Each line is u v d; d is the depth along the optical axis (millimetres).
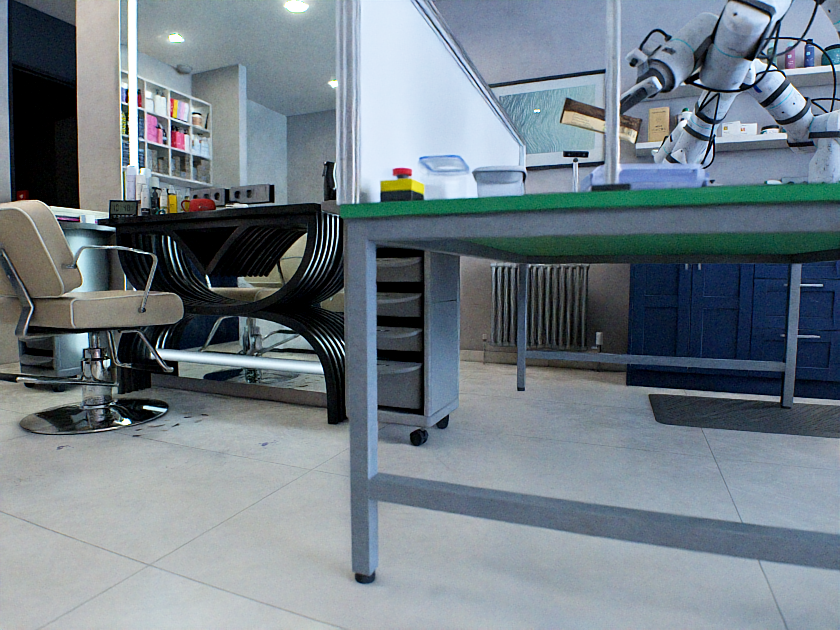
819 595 932
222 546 1134
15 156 5591
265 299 2163
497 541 1166
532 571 1043
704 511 1301
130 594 948
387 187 987
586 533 838
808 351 2468
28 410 2254
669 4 3010
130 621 870
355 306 957
